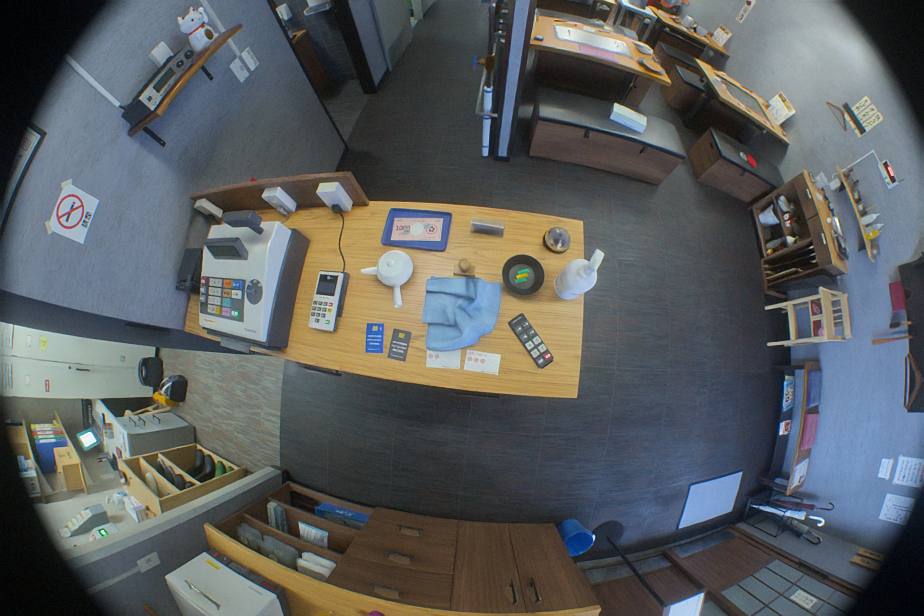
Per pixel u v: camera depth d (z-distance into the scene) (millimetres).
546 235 764
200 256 673
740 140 2035
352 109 2010
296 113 1170
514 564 958
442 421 1543
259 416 1516
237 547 606
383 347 731
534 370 722
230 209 790
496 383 716
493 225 738
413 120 1959
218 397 1526
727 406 1533
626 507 1417
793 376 1414
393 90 2053
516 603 685
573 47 1305
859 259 761
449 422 1543
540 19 1402
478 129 1935
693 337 1636
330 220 803
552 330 742
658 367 1600
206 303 605
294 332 735
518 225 798
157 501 604
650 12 1667
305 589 590
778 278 1575
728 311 1674
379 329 739
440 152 1885
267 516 1069
